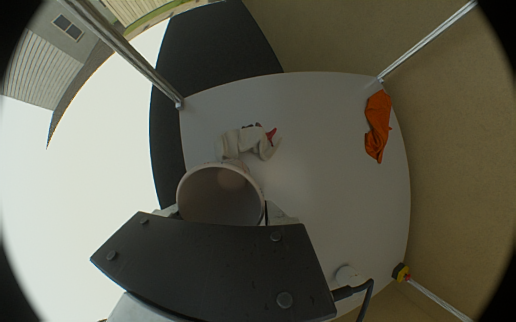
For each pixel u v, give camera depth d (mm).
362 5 167
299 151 259
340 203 253
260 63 1270
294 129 262
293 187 253
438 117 134
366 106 270
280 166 255
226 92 264
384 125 248
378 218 253
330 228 249
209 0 1425
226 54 1273
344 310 223
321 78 275
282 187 253
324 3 305
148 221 53
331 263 241
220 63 1259
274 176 254
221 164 84
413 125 238
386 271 238
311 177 256
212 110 260
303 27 579
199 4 1405
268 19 959
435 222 155
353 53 372
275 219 79
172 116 1195
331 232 248
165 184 1141
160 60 1256
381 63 268
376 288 231
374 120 259
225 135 226
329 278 237
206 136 255
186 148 252
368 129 270
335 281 236
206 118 258
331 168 258
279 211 94
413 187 272
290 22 668
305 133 262
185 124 256
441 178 149
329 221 250
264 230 57
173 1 1461
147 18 1387
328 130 264
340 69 508
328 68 596
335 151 261
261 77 269
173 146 1172
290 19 643
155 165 1150
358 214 253
